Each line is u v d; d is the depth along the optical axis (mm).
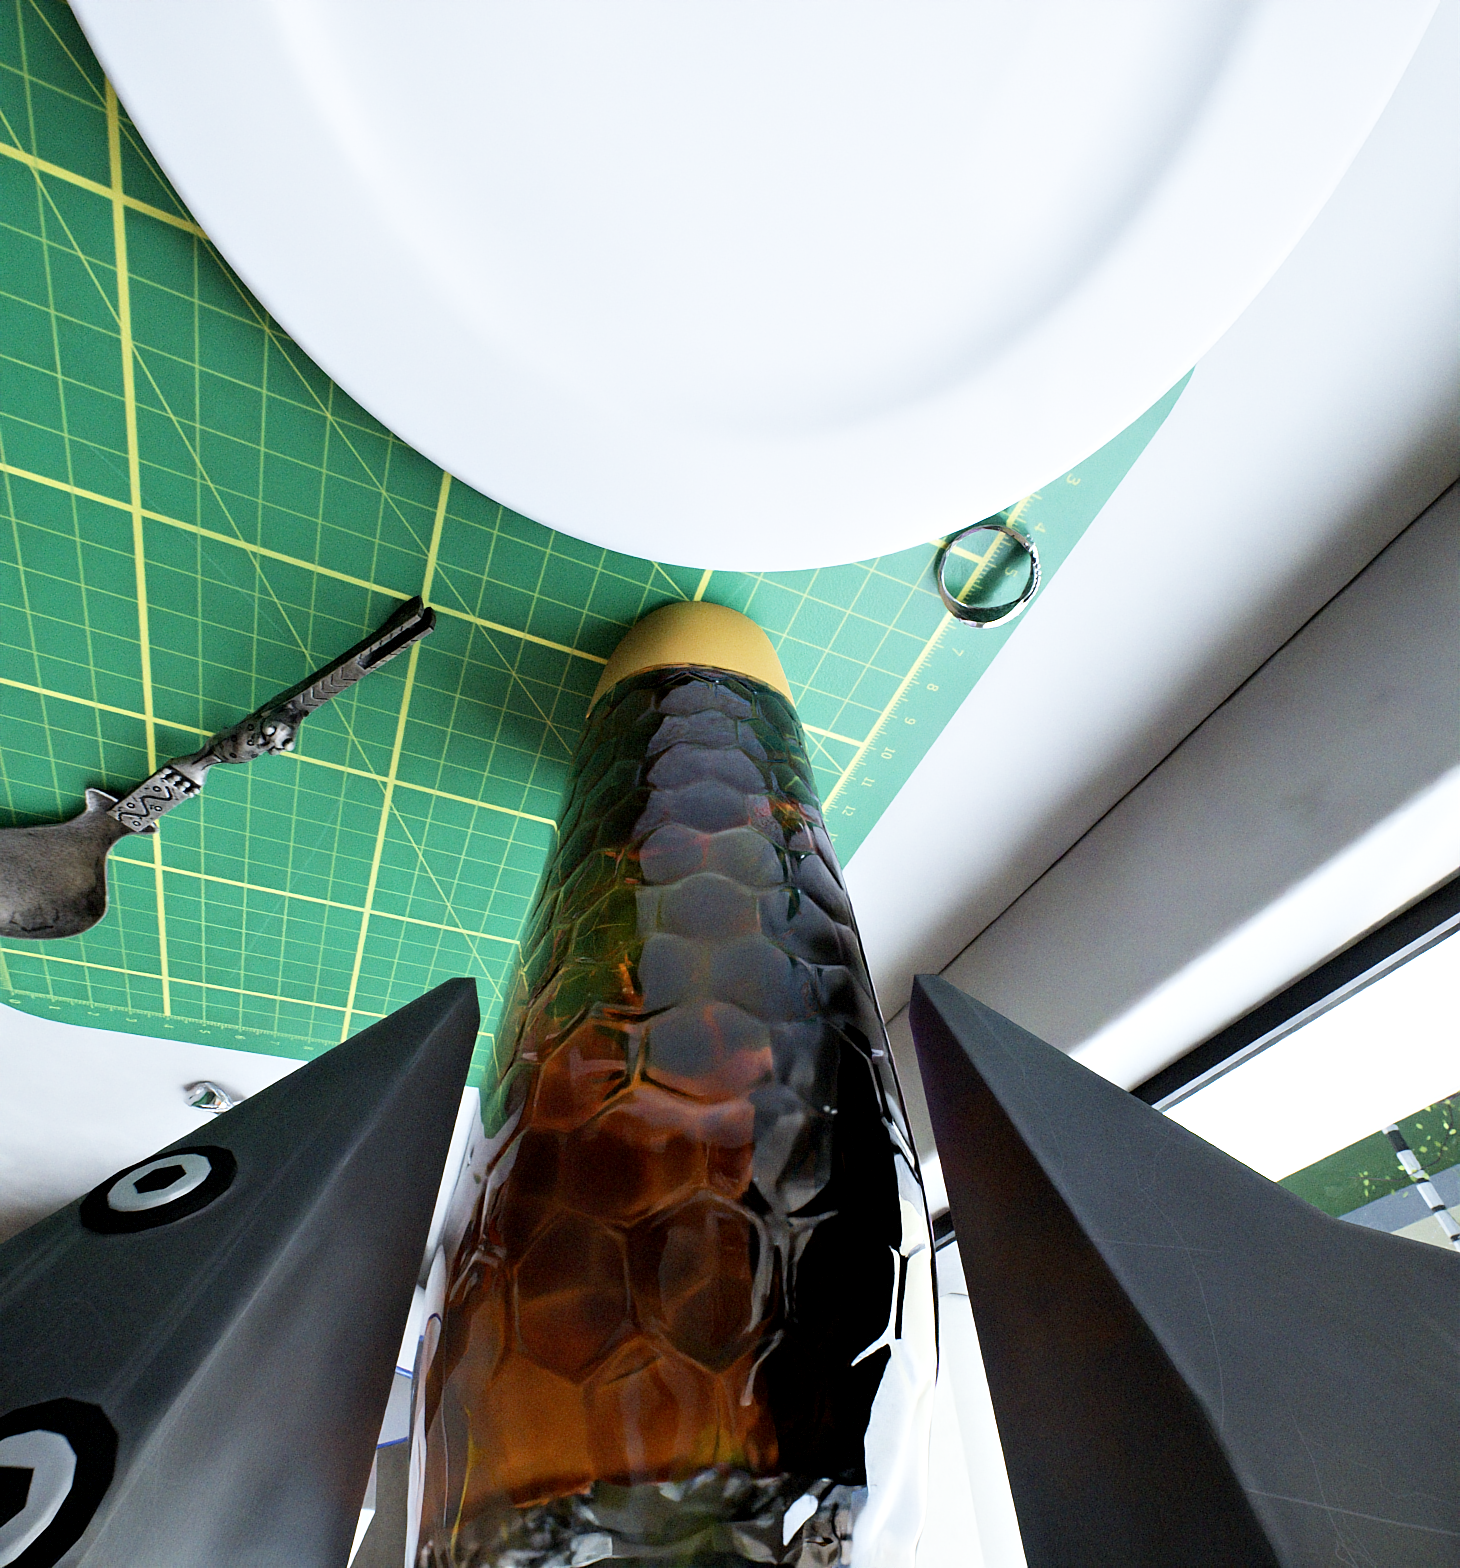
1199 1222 52
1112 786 210
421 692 177
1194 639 182
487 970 243
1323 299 138
